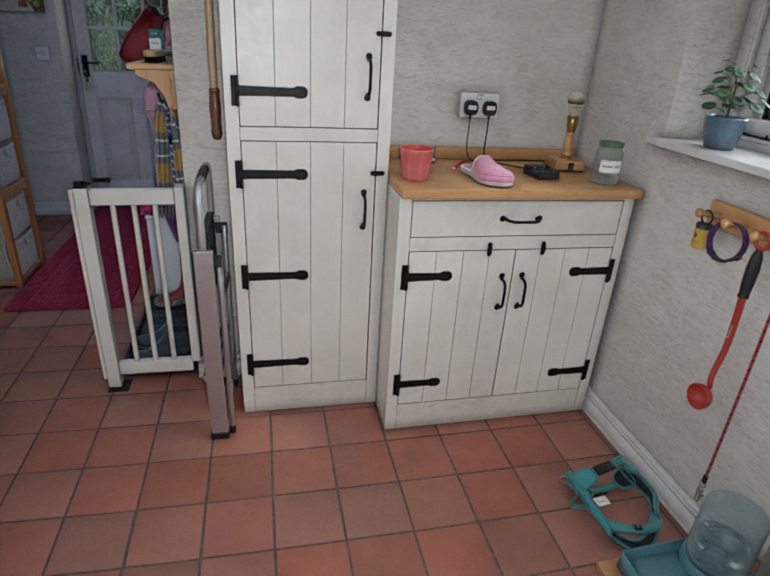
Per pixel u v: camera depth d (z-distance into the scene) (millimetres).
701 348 1549
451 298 1794
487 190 1633
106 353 2030
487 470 1811
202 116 1801
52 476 1664
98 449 1787
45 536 1463
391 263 1753
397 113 1934
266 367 1952
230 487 1675
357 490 1696
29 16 3420
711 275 1503
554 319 1922
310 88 1585
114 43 3798
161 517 1553
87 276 1893
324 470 1767
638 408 1834
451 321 1832
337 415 2030
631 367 1864
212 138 1837
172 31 1676
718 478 1498
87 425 1892
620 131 1869
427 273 1732
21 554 1406
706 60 1583
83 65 3793
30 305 2652
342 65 1575
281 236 1757
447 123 1987
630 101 1809
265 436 1900
